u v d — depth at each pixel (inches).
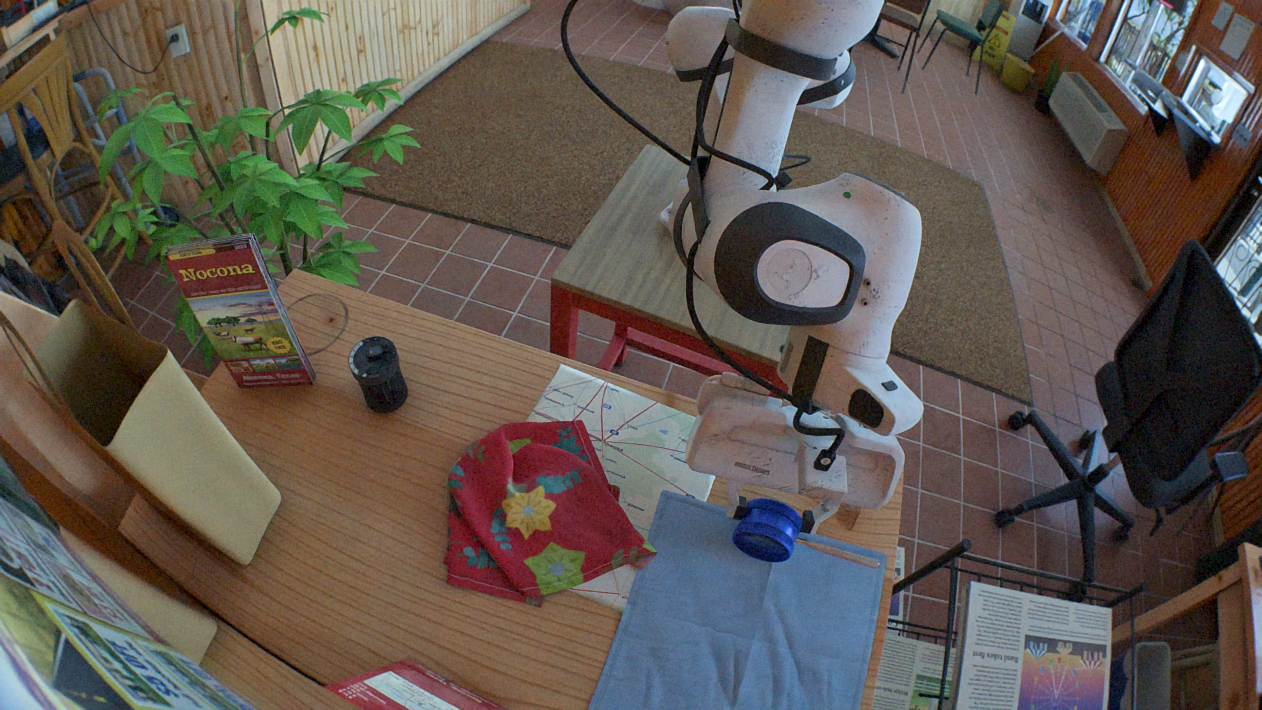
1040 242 92.92
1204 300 29.81
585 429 23.99
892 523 22.74
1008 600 21.28
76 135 52.67
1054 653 19.45
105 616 5.19
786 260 15.14
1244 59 49.33
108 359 15.96
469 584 19.68
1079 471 54.52
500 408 24.46
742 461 19.72
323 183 39.62
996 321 76.05
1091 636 19.80
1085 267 91.31
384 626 18.41
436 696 15.44
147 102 55.74
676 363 60.18
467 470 21.89
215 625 18.92
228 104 62.46
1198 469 39.00
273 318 20.38
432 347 25.97
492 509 21.34
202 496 15.45
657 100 101.03
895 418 15.89
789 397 18.24
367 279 68.78
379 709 12.44
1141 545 54.25
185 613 16.07
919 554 53.66
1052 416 66.60
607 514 21.72
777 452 19.45
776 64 15.52
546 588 19.97
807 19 13.56
